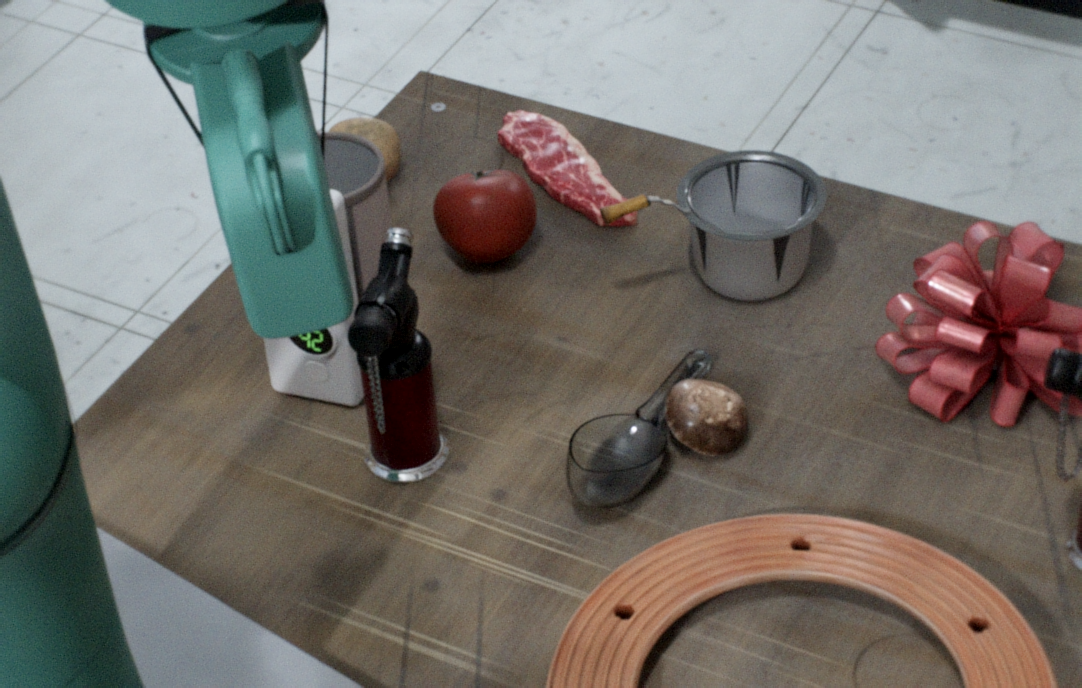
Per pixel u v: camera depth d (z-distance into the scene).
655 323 1.382
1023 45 3.064
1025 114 2.945
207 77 0.755
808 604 1.202
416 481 1.287
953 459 1.279
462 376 1.355
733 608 1.203
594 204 1.461
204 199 2.903
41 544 0.928
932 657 1.170
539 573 1.230
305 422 1.332
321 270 0.750
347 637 1.202
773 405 1.321
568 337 1.377
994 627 1.156
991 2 3.150
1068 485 1.258
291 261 0.745
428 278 1.427
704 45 3.107
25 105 3.086
